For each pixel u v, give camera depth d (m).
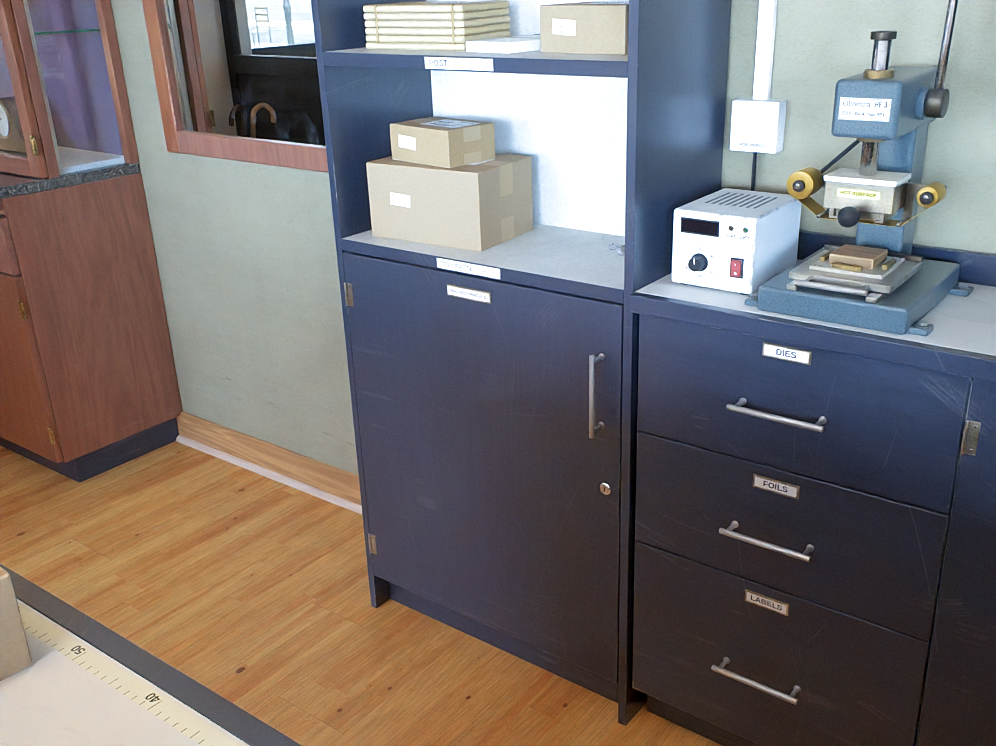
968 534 1.419
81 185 2.795
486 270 1.807
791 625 1.653
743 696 1.764
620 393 1.712
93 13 2.801
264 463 3.012
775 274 1.642
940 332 1.408
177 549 2.637
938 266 1.566
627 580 1.844
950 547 1.442
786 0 1.656
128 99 2.857
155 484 2.980
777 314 1.502
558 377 1.785
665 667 1.855
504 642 2.189
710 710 1.822
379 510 2.229
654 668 1.873
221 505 2.848
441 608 2.286
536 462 1.886
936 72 1.417
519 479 1.928
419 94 2.114
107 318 2.943
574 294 1.718
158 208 2.943
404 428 2.087
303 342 2.733
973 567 1.431
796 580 1.618
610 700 2.043
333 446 2.803
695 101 1.665
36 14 2.971
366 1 1.943
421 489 2.117
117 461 3.095
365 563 2.543
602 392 1.735
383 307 2.005
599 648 1.944
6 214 2.655
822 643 1.627
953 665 1.499
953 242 1.619
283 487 2.935
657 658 1.860
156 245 3.013
